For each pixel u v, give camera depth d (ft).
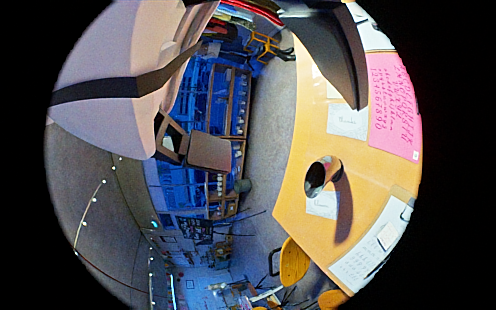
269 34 3.952
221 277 11.467
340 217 0.542
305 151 1.051
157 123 0.200
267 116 5.592
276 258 3.784
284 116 4.374
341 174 0.619
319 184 0.597
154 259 7.511
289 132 4.142
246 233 7.588
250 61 7.038
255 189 6.733
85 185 2.236
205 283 9.572
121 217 5.340
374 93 0.268
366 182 0.389
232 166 9.659
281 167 4.594
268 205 5.295
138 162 6.481
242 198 8.689
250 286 3.224
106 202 4.017
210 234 5.115
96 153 3.743
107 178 4.801
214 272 12.472
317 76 0.778
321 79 0.743
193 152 0.247
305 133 1.047
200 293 7.064
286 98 4.145
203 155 0.260
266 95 5.550
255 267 5.433
